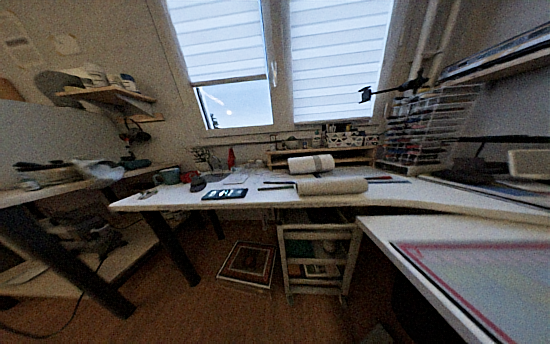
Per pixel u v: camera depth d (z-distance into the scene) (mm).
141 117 769
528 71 417
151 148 866
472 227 240
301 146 797
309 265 572
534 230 224
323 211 490
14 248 588
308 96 652
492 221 251
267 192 405
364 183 327
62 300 614
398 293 451
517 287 145
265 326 481
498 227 236
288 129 745
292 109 700
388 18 542
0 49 681
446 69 511
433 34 557
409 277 176
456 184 341
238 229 1030
